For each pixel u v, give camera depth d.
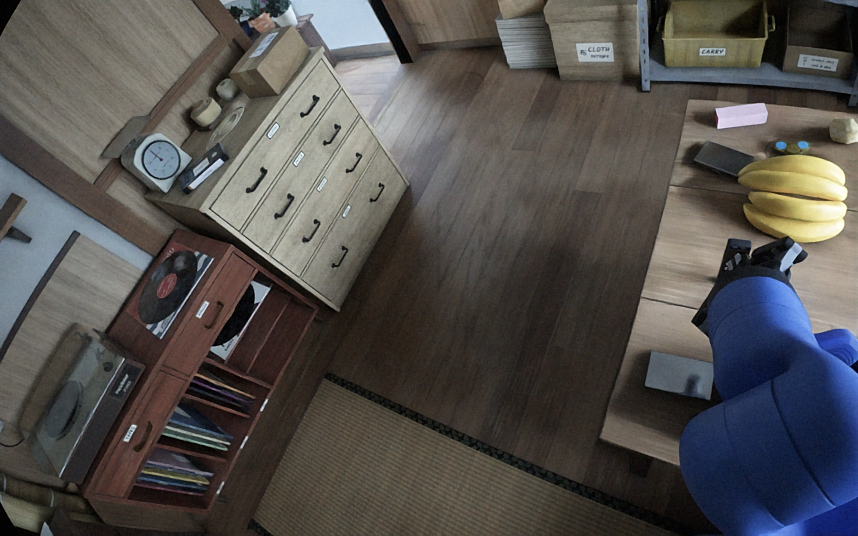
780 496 0.172
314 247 1.733
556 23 1.876
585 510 1.194
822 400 0.167
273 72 1.433
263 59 1.391
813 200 0.687
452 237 1.898
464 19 2.437
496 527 1.259
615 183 1.718
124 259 1.555
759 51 1.542
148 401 1.280
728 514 0.187
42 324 1.337
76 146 1.317
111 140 1.410
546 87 2.161
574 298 1.541
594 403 1.339
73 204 1.342
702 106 0.875
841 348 0.290
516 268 1.695
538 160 1.934
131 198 1.510
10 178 1.176
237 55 1.741
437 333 1.682
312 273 1.751
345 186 1.811
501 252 1.760
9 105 1.103
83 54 1.263
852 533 0.174
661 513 1.120
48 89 1.198
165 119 1.555
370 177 1.928
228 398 1.650
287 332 1.824
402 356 1.689
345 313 1.911
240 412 1.627
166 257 1.555
